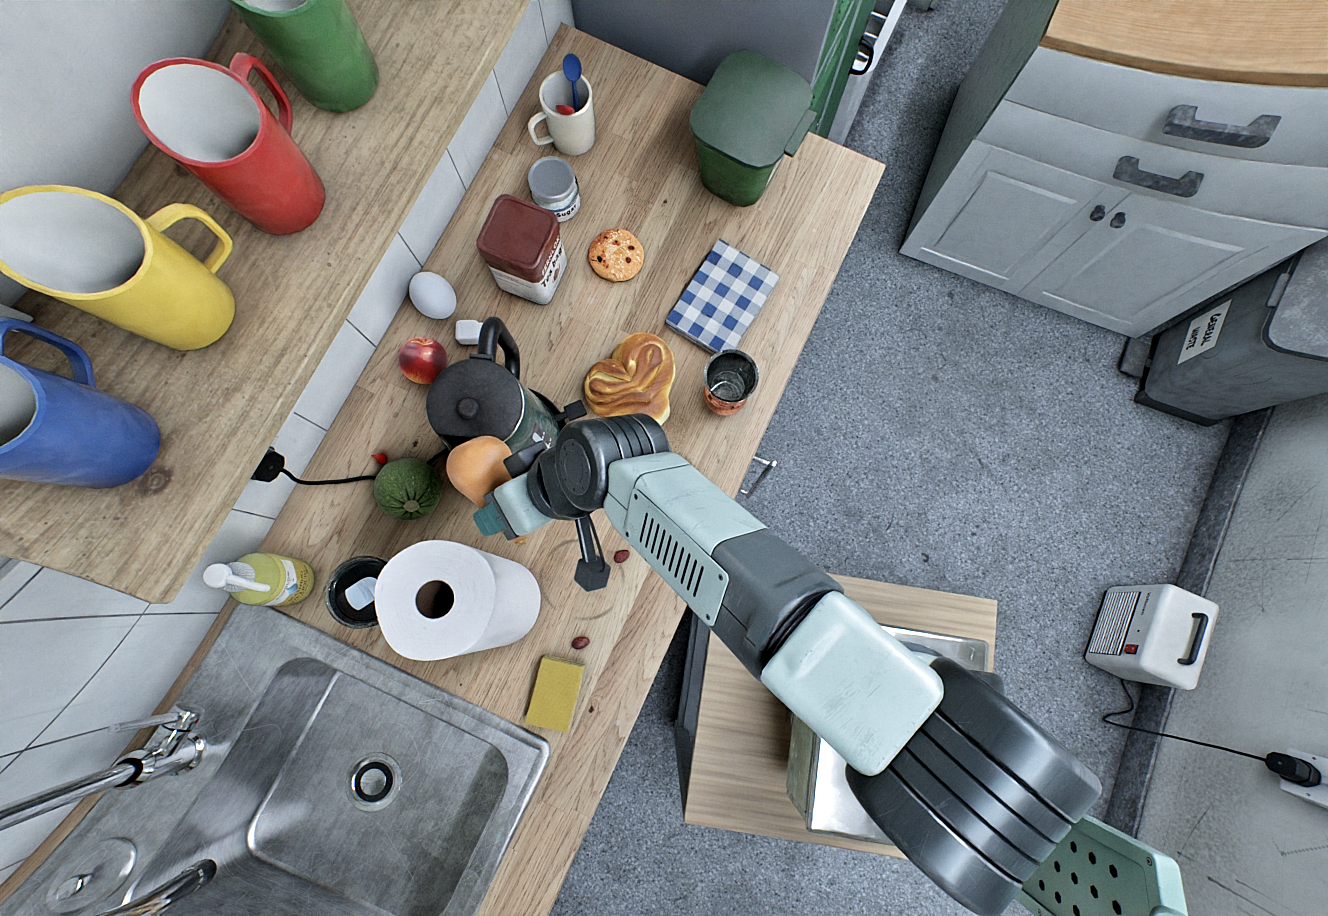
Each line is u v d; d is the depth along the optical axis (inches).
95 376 23.63
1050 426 80.90
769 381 43.08
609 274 43.43
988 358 82.20
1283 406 77.04
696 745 42.10
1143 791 70.10
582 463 20.24
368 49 25.09
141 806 37.52
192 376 23.75
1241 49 53.76
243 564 34.68
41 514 22.77
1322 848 56.95
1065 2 54.43
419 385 42.25
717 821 41.36
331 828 43.70
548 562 40.54
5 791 33.61
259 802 43.56
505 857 37.57
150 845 37.22
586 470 20.15
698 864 70.95
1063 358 82.51
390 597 29.14
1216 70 53.69
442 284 41.22
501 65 42.36
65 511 22.81
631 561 40.71
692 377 42.96
